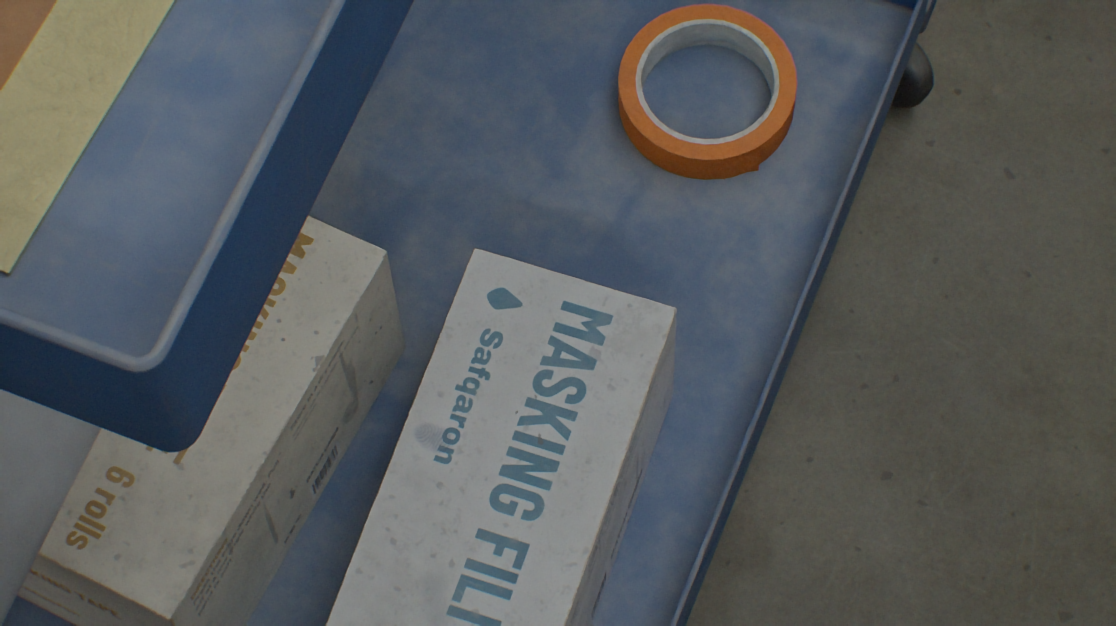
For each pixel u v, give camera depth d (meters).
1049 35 1.618
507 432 1.269
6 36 0.557
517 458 1.263
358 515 1.370
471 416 1.273
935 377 1.521
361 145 1.465
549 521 1.249
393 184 1.453
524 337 1.290
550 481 1.257
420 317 1.418
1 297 0.532
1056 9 1.626
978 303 1.541
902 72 1.469
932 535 1.480
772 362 1.401
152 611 1.225
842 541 1.480
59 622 1.349
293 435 1.283
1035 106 1.597
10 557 1.038
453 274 1.429
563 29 1.493
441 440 1.268
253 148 0.545
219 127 0.547
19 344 0.492
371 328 1.332
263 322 1.287
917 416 1.511
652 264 1.428
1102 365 1.522
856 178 1.414
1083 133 1.588
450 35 1.494
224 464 1.255
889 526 1.483
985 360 1.525
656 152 1.440
